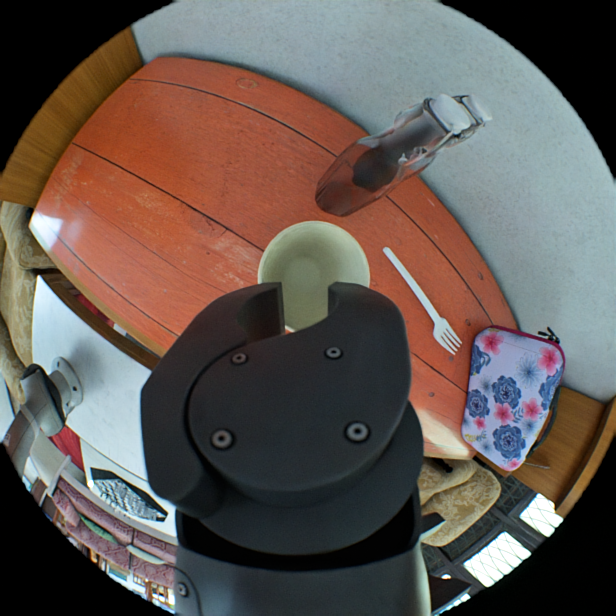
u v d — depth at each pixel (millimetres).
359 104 228
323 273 256
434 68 99
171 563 552
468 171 225
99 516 415
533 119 59
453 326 335
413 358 320
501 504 681
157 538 658
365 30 82
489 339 303
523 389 221
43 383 141
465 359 360
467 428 368
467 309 340
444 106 62
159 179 199
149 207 202
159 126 180
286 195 241
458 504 880
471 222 320
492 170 187
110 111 136
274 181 235
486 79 64
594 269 101
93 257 188
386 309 76
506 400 260
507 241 278
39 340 193
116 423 266
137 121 165
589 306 146
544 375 177
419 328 314
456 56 61
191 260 227
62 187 141
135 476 445
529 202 171
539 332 216
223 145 212
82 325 234
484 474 935
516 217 218
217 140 208
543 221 169
